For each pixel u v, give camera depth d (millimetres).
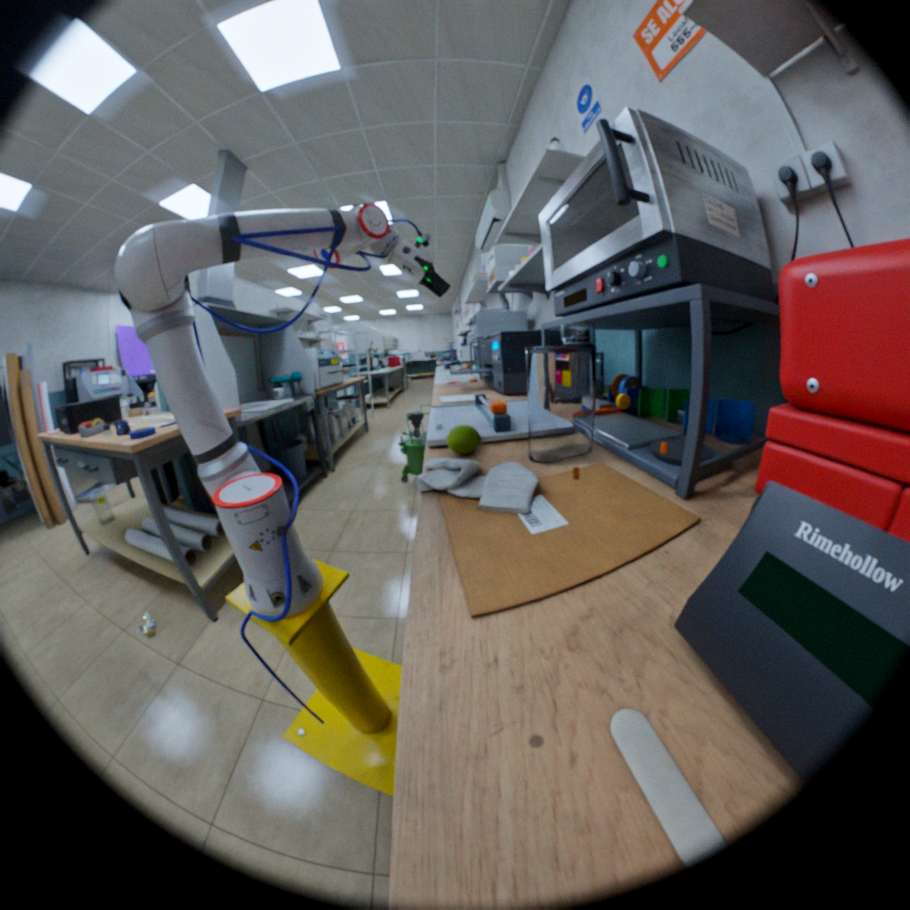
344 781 203
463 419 742
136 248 158
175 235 190
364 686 382
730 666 53
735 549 96
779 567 63
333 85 985
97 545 638
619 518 267
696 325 251
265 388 2116
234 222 251
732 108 233
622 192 276
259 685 432
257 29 397
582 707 82
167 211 1501
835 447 54
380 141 1662
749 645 51
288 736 288
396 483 2154
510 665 123
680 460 328
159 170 980
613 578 186
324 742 305
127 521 811
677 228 272
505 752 63
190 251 215
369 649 697
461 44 806
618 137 268
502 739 71
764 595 62
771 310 251
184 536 812
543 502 330
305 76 837
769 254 313
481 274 2583
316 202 2407
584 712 79
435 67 977
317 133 1399
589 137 841
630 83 485
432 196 2680
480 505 326
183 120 712
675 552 192
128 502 991
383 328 11980
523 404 892
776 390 349
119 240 1406
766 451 102
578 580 190
